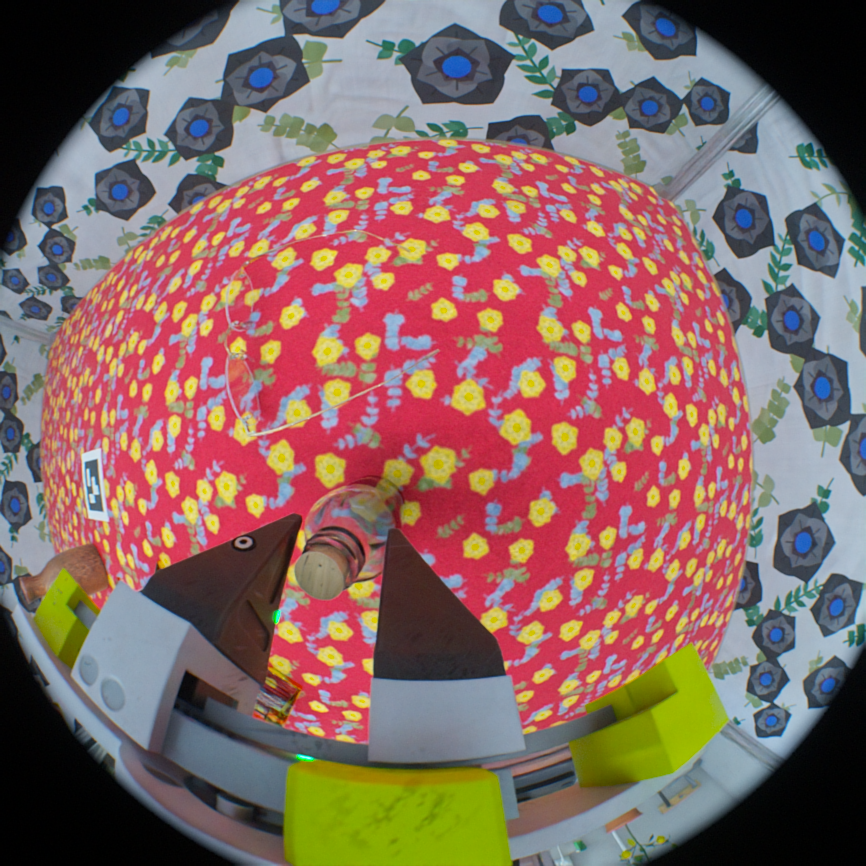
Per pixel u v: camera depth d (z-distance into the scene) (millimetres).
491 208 185
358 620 158
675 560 179
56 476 120
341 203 176
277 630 152
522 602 167
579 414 178
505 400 175
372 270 174
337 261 173
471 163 189
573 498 174
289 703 139
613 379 182
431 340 174
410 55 76
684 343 193
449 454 170
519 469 172
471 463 171
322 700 149
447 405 172
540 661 165
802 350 98
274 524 78
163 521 149
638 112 99
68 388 134
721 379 196
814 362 84
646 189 212
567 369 179
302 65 59
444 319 175
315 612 156
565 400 178
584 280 186
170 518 150
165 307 159
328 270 172
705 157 104
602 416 179
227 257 167
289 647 152
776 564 129
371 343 171
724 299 201
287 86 77
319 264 172
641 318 189
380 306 173
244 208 170
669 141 119
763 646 96
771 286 118
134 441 149
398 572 69
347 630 157
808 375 96
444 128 173
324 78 83
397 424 169
